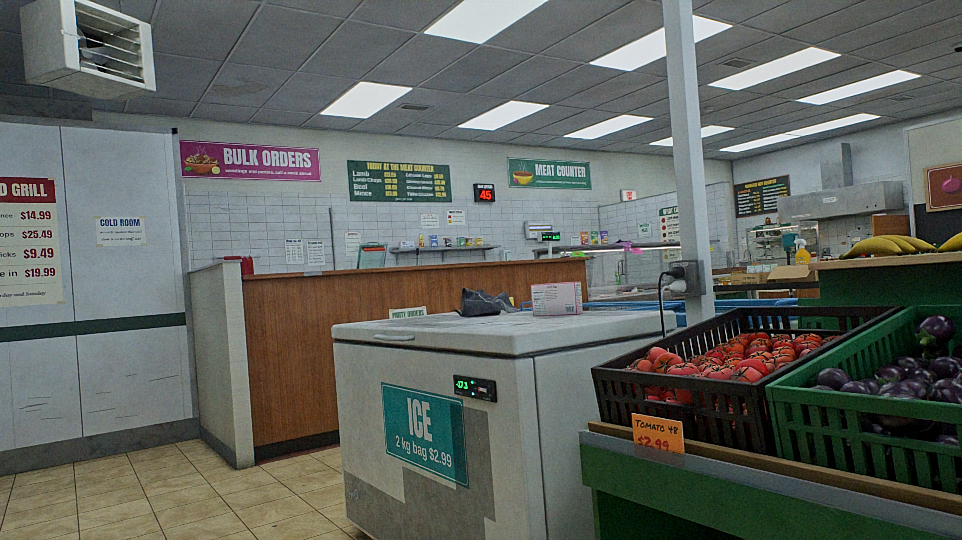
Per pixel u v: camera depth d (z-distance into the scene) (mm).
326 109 6872
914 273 1387
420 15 4699
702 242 1773
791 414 1054
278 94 6276
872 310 1384
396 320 2609
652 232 9357
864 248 1490
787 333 1557
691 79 1779
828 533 921
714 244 8489
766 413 1061
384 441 2261
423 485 2027
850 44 6128
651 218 9357
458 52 5502
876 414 904
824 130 10155
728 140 10367
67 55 3602
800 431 987
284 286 4022
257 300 3924
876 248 1455
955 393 891
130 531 2866
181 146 6774
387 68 5764
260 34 4827
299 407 4040
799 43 5963
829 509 917
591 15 4937
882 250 1440
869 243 1474
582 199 10075
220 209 6969
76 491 3581
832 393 931
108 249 4464
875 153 10247
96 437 4368
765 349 1463
